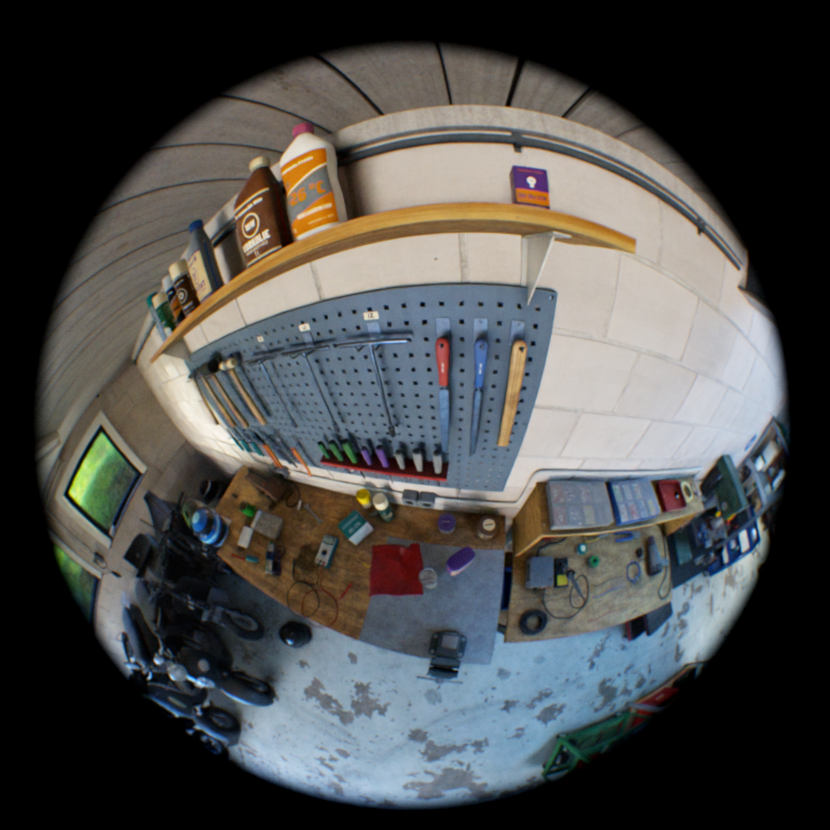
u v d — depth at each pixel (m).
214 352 0.618
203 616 0.717
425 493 0.945
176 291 0.289
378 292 0.382
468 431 0.601
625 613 0.413
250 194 0.154
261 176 0.136
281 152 0.131
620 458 0.554
